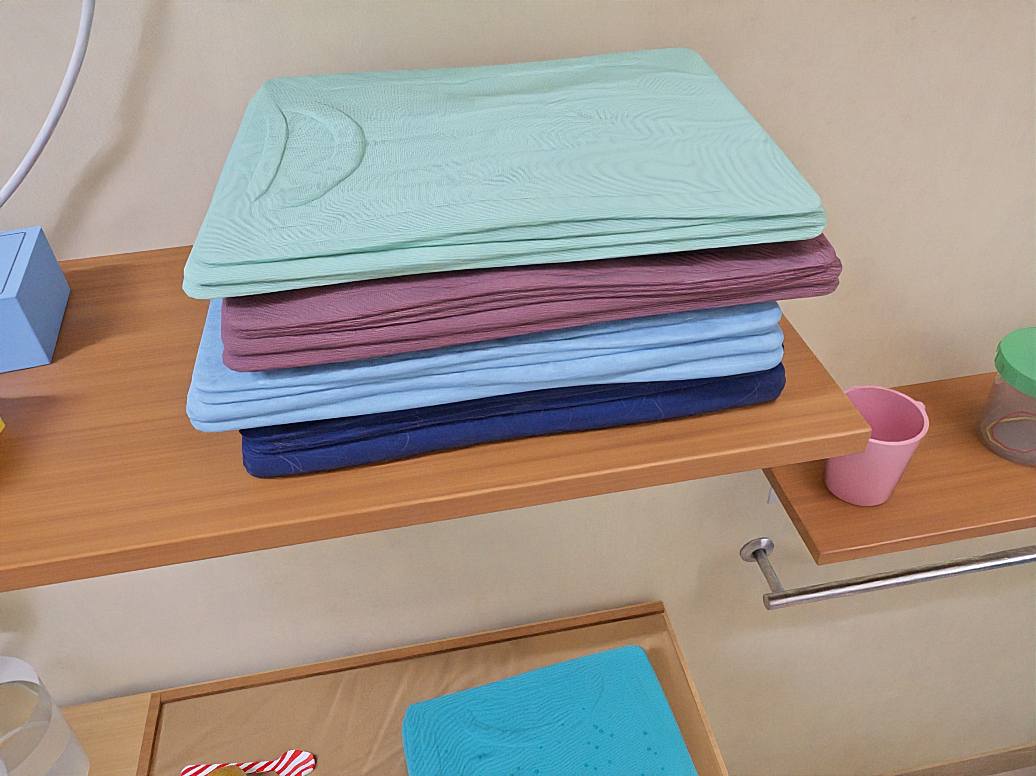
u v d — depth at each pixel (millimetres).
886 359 819
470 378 381
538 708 824
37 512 400
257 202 391
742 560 996
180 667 930
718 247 391
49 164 553
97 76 524
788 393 447
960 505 716
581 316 372
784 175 389
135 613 858
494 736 805
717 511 926
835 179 673
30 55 509
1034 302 805
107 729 895
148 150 559
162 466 422
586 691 833
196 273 348
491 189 382
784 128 635
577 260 361
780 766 1409
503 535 885
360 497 399
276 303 362
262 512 394
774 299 382
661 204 365
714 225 362
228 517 393
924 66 623
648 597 1010
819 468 758
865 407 727
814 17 584
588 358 384
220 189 400
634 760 779
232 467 419
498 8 541
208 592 858
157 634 886
